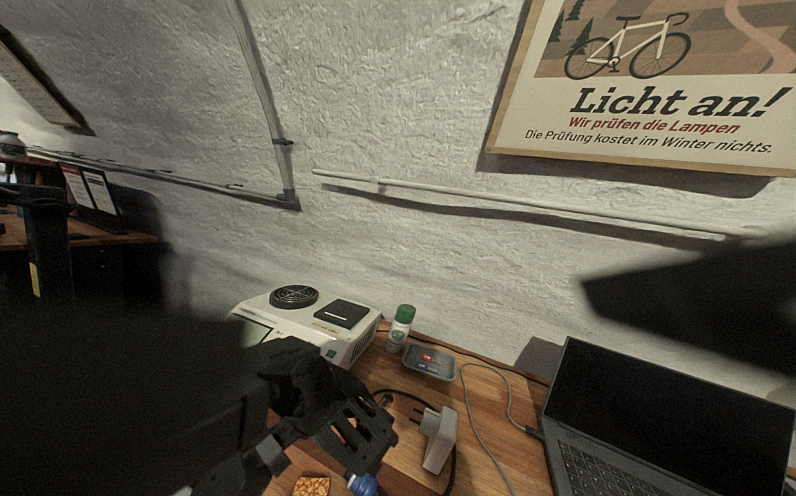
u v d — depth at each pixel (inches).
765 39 9.02
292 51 18.04
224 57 20.67
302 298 20.15
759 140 10.94
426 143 18.94
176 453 3.73
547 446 14.68
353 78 17.77
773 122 10.40
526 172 17.01
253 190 27.90
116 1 20.50
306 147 23.76
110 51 25.55
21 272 31.86
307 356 6.78
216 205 36.21
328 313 18.68
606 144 13.27
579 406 16.44
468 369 21.48
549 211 17.73
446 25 13.59
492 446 14.44
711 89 10.40
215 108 25.12
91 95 32.79
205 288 45.59
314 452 12.32
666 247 16.08
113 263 39.89
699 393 14.82
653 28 9.83
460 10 12.88
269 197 30.07
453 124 17.26
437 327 28.38
